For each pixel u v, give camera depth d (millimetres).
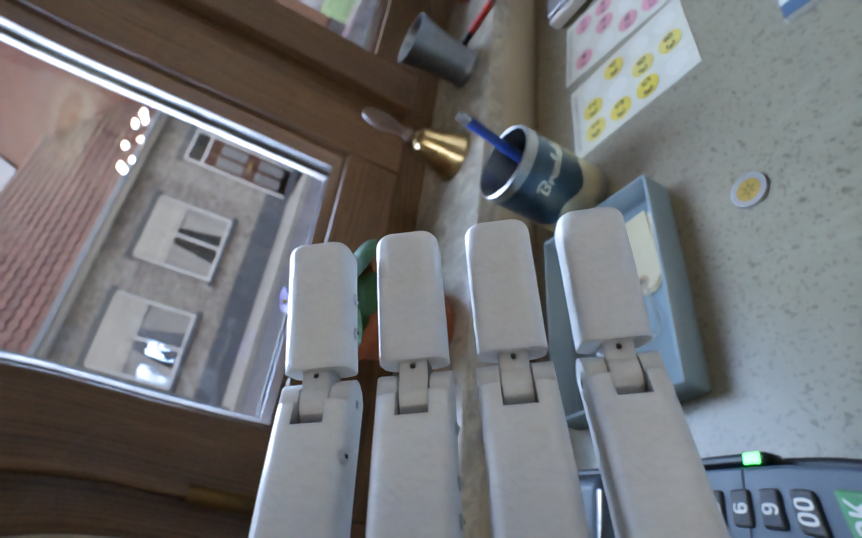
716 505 72
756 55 359
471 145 587
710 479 250
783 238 296
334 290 106
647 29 488
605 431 84
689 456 78
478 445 399
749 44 369
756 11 374
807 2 332
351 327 107
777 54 344
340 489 86
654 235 354
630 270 99
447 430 89
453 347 454
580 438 385
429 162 601
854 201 268
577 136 533
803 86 318
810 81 315
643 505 74
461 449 390
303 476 86
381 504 80
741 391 287
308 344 102
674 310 320
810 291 271
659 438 81
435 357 99
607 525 282
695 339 318
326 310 105
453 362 445
